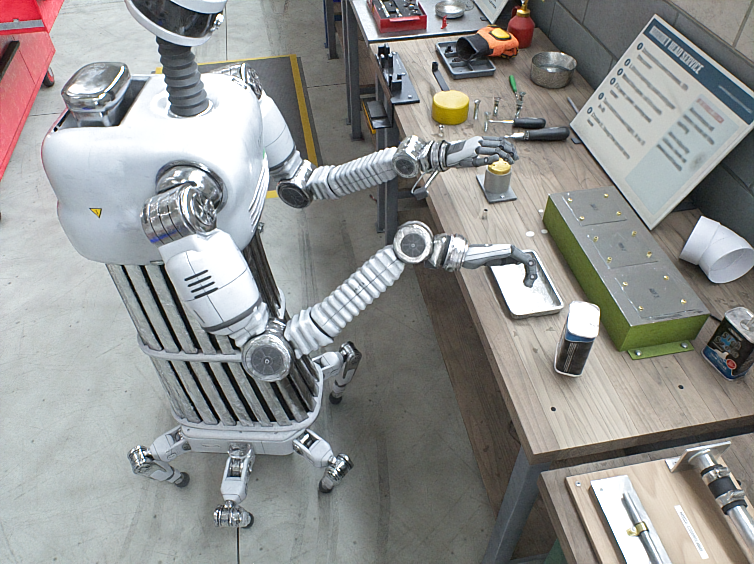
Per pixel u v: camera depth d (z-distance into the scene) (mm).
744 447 945
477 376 1861
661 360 1064
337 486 1848
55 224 2740
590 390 1022
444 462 1898
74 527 1772
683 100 1283
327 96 3512
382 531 1751
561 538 873
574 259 1202
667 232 1300
